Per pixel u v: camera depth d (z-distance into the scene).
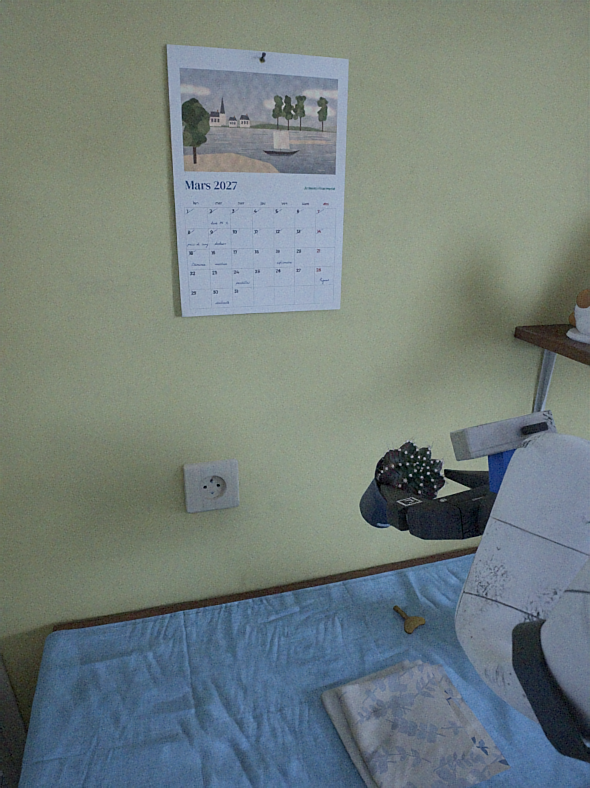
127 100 0.532
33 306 0.579
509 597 0.263
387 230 0.666
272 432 0.725
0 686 0.740
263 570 0.808
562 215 0.732
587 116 0.687
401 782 0.516
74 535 0.695
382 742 0.559
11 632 0.722
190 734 0.574
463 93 0.628
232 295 0.634
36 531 0.677
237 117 0.565
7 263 0.555
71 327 0.599
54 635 0.703
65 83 0.510
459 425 0.815
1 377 0.596
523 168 0.688
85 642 0.697
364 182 0.635
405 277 0.697
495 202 0.694
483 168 0.672
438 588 0.810
